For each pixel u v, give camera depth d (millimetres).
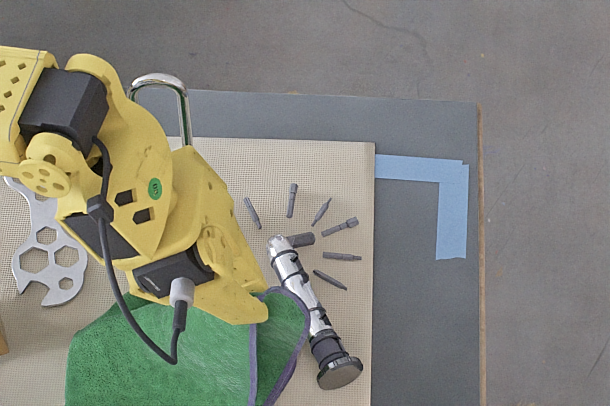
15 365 802
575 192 1961
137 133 628
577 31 2129
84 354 787
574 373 1802
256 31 2129
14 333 814
